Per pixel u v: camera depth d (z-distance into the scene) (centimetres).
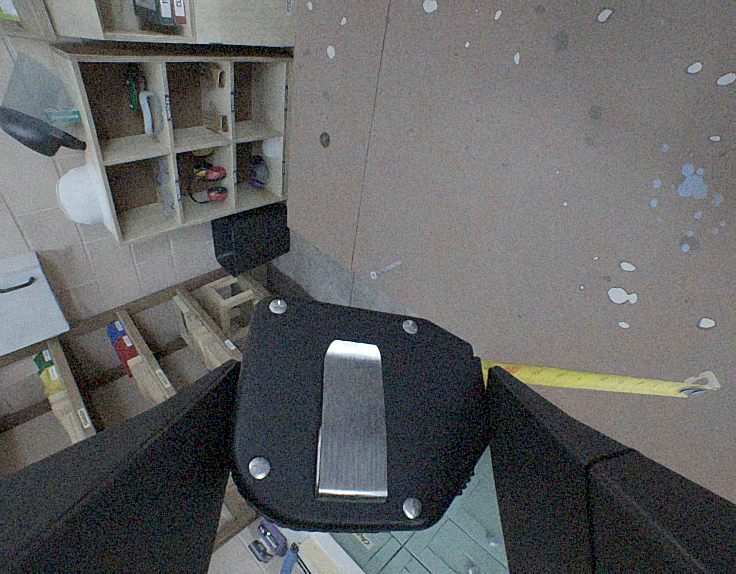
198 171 154.2
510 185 29.0
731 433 23.3
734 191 18.9
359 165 39.8
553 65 23.1
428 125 32.0
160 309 201.7
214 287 207.4
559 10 21.4
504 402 7.7
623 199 23.3
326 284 206.2
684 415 25.1
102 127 133.2
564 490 5.2
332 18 34.3
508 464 7.3
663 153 20.6
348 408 7.2
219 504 7.3
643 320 25.2
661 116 20.0
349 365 8.0
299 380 7.6
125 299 181.5
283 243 212.7
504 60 25.2
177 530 5.7
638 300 25.0
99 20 88.5
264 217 192.8
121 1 116.5
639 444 28.5
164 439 5.4
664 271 23.0
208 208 169.2
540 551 5.7
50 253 142.7
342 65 35.9
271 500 6.2
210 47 147.4
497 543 99.3
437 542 101.3
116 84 128.8
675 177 20.6
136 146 132.8
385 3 29.7
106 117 132.4
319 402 7.5
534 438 6.3
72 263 151.8
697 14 17.4
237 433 6.7
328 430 6.8
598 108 22.2
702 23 17.4
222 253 210.6
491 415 8.5
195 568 6.2
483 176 30.4
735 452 23.5
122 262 170.5
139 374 151.9
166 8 102.0
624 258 24.7
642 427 27.9
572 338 29.9
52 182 130.5
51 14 81.9
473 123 29.0
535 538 5.9
